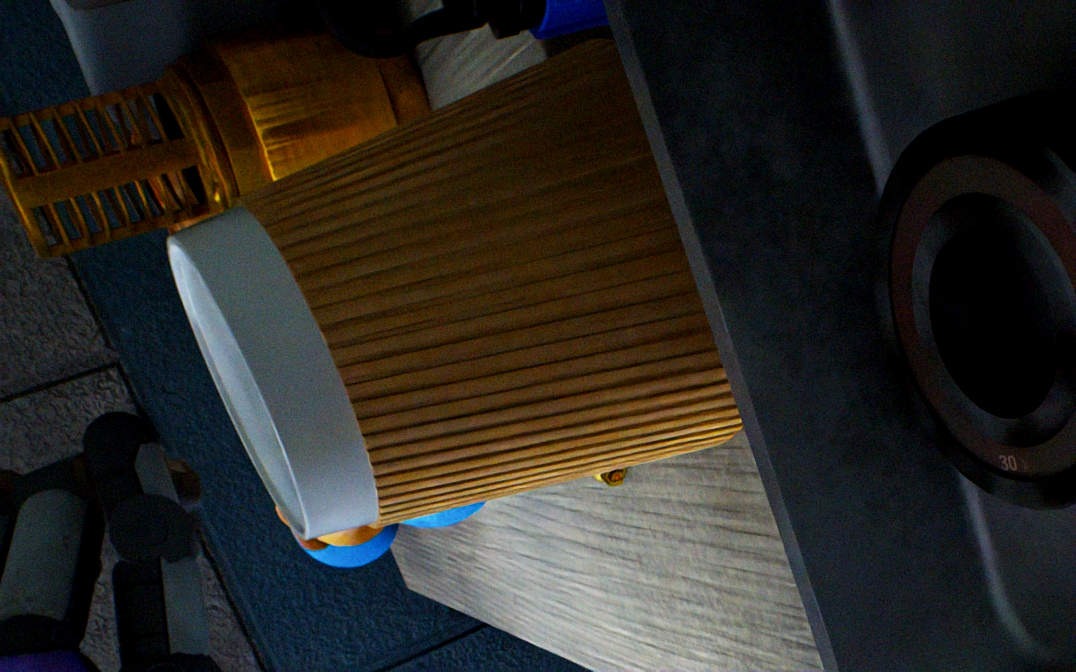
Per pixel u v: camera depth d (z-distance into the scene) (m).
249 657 0.864
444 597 0.761
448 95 0.407
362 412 0.267
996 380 0.213
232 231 0.265
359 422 0.267
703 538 0.383
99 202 0.389
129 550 0.475
